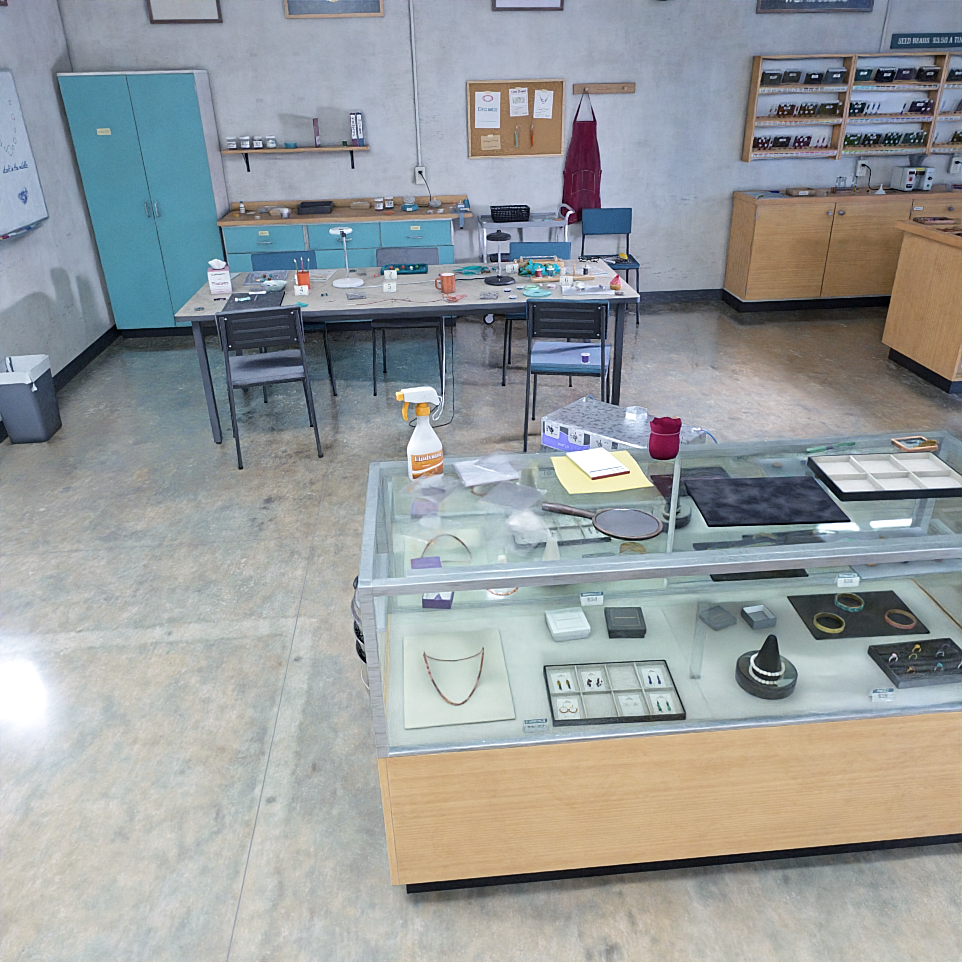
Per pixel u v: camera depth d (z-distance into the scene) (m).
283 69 5.907
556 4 5.858
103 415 4.861
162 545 3.486
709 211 6.643
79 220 5.755
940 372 4.909
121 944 1.877
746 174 6.535
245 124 6.048
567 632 2.039
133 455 4.332
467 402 4.934
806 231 6.299
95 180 5.721
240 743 2.438
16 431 4.460
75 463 4.255
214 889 2.000
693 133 6.357
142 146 5.649
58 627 2.976
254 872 2.041
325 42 5.852
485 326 6.411
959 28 6.182
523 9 5.849
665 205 6.590
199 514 3.729
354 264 6.076
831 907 1.925
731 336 6.042
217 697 2.622
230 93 5.947
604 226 6.459
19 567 3.350
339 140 6.155
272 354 4.341
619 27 5.975
